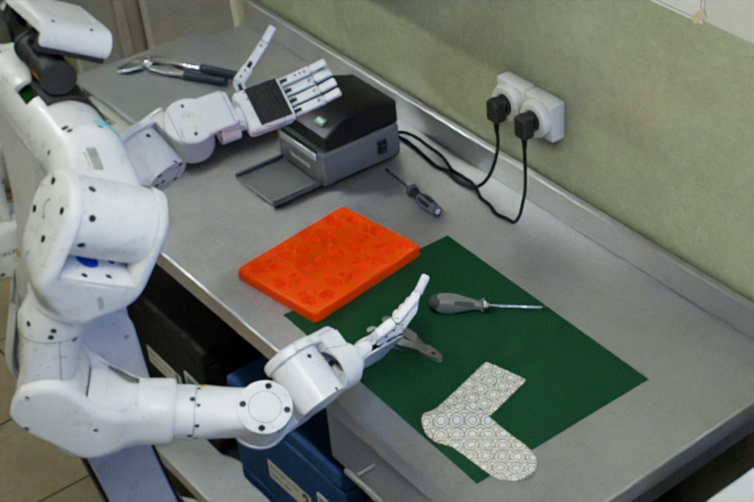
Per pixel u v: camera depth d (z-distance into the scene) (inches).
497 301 94.43
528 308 93.23
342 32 116.10
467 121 107.29
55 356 74.62
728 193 87.99
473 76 104.18
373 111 105.15
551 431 84.40
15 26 174.92
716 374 88.29
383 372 88.89
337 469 105.00
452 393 87.22
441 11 103.90
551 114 96.75
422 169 107.49
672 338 91.11
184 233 101.23
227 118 94.39
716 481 101.75
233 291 95.78
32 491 130.79
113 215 71.51
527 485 80.94
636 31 88.37
